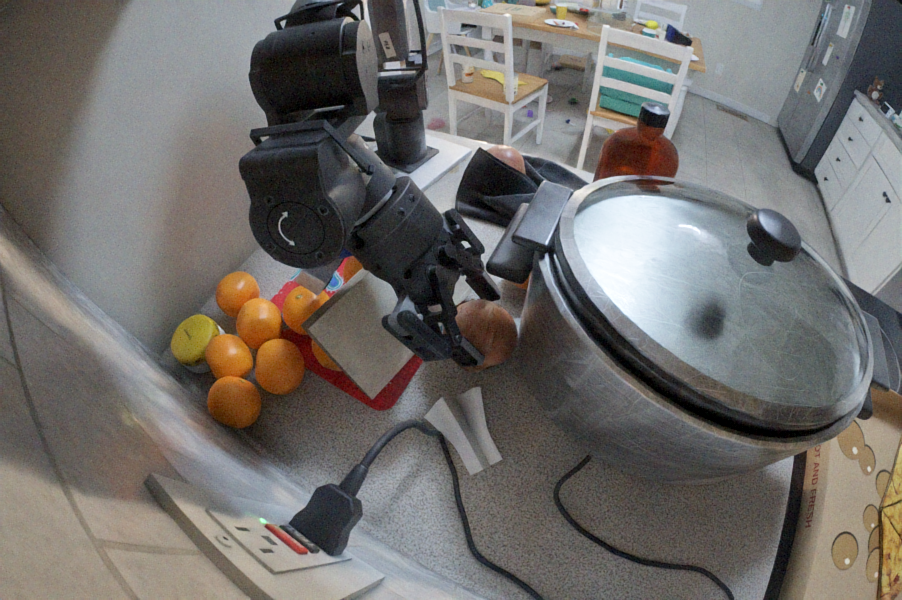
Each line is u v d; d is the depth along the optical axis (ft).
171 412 0.681
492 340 1.115
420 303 1.008
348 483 0.533
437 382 1.267
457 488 1.038
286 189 0.577
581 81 9.625
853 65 4.199
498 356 1.145
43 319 0.394
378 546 0.841
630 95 5.023
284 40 0.572
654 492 0.989
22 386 0.207
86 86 0.707
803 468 0.932
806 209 6.220
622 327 0.695
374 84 0.732
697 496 0.958
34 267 0.545
